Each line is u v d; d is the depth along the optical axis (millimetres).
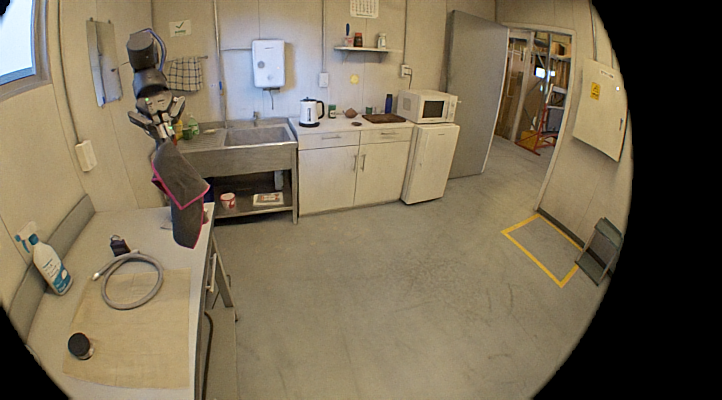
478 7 2170
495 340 992
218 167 1766
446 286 1451
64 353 320
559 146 1749
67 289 507
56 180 674
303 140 1925
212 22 1797
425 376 917
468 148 2711
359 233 2028
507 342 947
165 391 337
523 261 1505
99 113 1012
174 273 651
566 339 712
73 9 689
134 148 1401
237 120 2192
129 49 407
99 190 976
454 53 2165
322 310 1374
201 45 1855
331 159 2052
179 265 682
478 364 889
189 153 1666
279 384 953
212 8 1749
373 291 1486
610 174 1098
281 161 1857
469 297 1332
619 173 966
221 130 2139
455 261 1649
